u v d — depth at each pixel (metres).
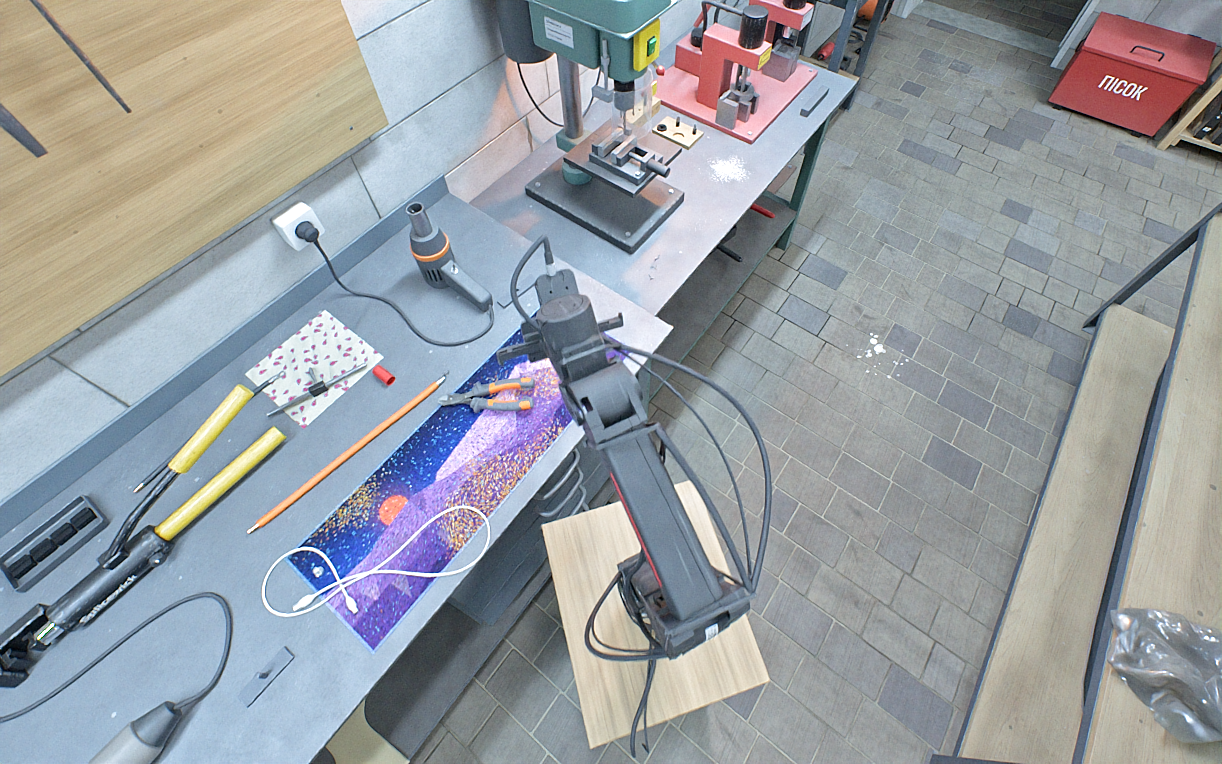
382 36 1.140
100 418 1.059
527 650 1.676
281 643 0.916
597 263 1.460
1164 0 2.864
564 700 1.607
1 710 0.870
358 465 1.082
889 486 1.944
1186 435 1.381
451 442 1.106
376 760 1.367
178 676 0.892
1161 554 1.229
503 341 1.235
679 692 0.886
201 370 1.162
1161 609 1.169
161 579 0.971
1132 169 2.825
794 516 1.889
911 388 2.152
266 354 1.220
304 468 1.079
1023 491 1.928
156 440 1.112
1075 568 1.651
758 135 1.723
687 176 1.638
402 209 1.391
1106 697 1.086
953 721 1.572
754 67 1.596
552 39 1.221
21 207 0.794
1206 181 2.774
